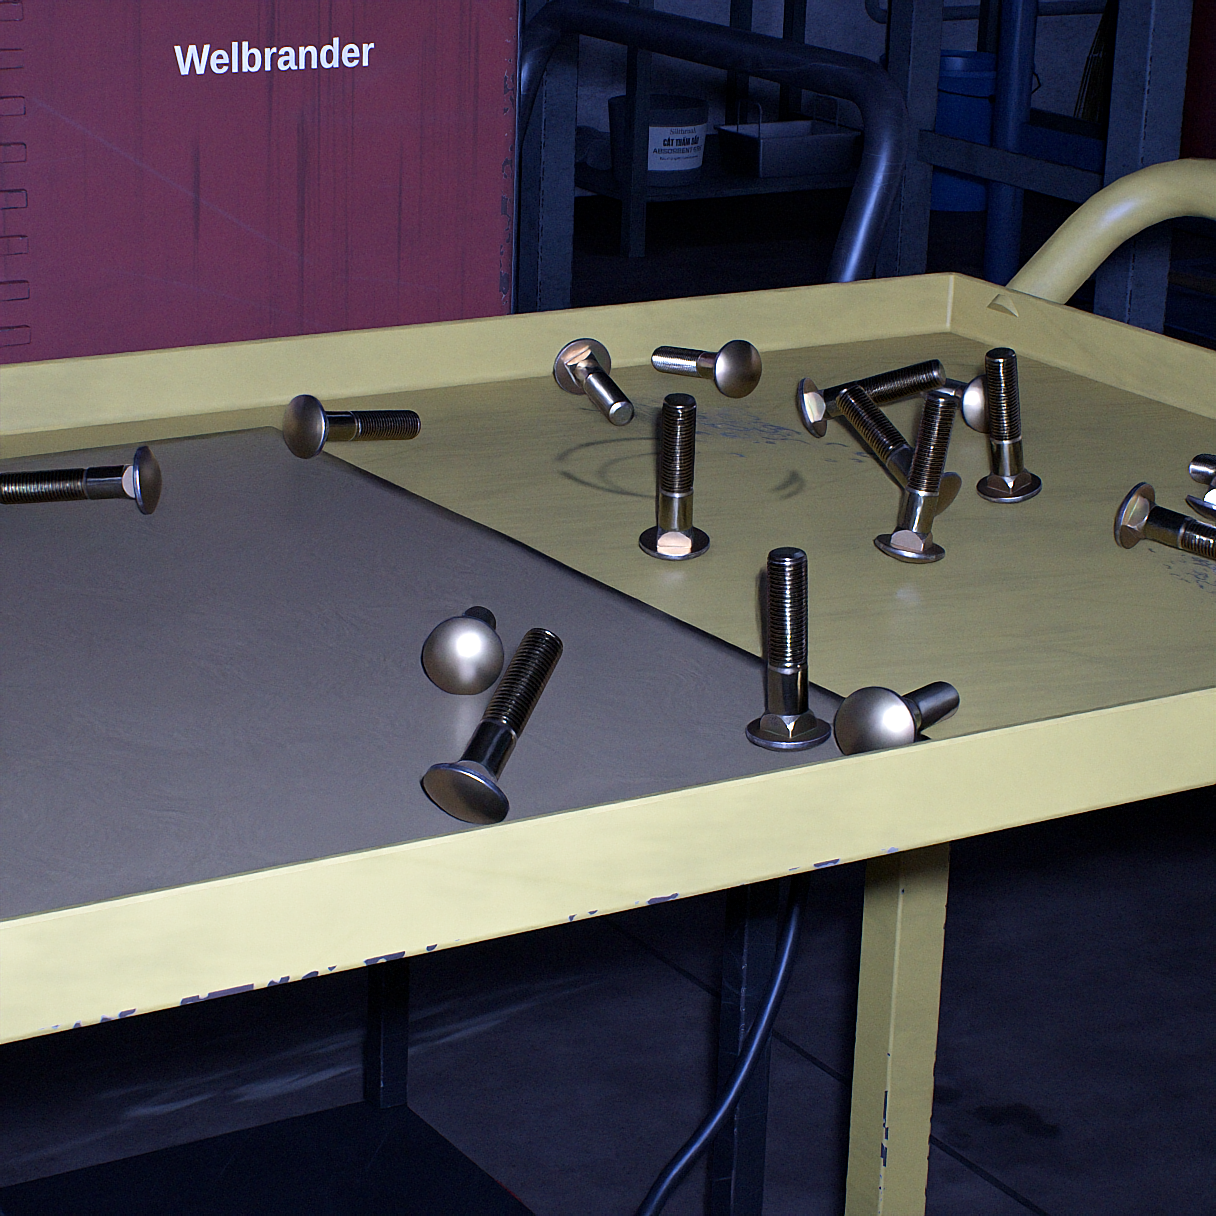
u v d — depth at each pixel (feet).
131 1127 7.188
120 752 2.767
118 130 4.528
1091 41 20.393
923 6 13.322
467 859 2.400
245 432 3.838
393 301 4.844
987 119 18.406
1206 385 4.086
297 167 4.695
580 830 2.450
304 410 3.699
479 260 4.905
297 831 2.605
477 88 4.819
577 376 4.011
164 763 2.744
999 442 3.619
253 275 4.705
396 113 4.757
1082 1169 7.149
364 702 2.914
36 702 2.883
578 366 4.016
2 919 2.212
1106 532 3.547
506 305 4.959
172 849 2.559
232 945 2.310
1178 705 2.760
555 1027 7.765
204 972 2.303
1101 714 2.714
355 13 4.675
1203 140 19.172
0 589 3.205
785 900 8.579
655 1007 7.896
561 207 12.647
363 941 2.370
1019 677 3.050
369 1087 6.435
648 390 4.117
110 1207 5.991
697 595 3.269
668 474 3.339
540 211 12.606
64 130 4.484
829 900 8.589
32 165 4.473
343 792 2.692
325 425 3.690
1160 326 9.773
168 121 4.565
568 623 3.161
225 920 2.300
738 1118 5.243
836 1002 7.961
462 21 4.774
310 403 3.698
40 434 3.799
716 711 2.924
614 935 8.314
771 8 19.012
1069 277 4.416
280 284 4.733
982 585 3.336
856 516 3.575
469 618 2.930
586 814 2.449
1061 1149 7.238
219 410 3.936
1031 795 2.696
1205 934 8.455
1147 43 9.447
